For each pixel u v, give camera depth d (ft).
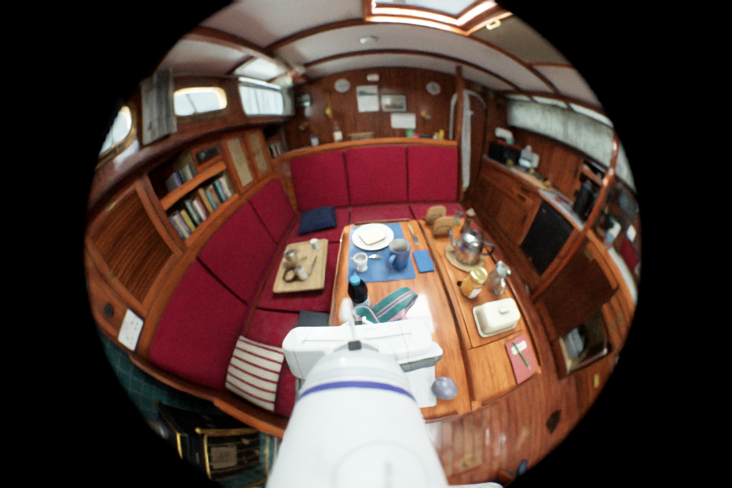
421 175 4.723
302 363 0.495
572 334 1.450
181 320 1.191
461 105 3.191
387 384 0.275
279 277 3.017
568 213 1.802
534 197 3.016
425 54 1.941
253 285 2.991
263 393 1.360
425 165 4.549
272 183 4.072
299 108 4.239
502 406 1.513
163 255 1.164
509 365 0.879
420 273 1.909
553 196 2.420
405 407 0.217
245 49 0.683
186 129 0.996
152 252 0.963
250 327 2.441
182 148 1.223
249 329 2.410
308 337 0.627
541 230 2.922
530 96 1.636
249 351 1.802
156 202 0.975
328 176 4.848
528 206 3.351
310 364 0.495
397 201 5.226
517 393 1.569
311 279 2.933
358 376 0.289
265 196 3.724
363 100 4.169
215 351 1.585
